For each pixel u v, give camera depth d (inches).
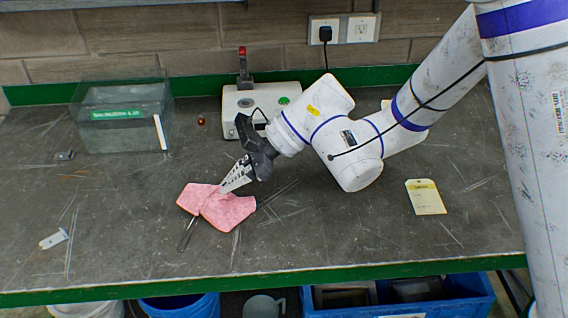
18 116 56.80
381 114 39.20
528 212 20.81
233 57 56.91
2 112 59.40
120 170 49.26
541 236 20.56
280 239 42.07
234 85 55.23
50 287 38.63
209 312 58.69
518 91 18.99
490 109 56.51
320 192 46.42
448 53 29.92
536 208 20.26
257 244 41.68
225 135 51.87
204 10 52.64
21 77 56.32
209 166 49.53
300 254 40.80
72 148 52.09
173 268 39.88
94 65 56.04
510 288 65.47
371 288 64.58
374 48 57.67
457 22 29.13
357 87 60.55
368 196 45.92
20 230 43.28
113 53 55.47
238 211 43.77
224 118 50.48
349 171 36.18
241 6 52.61
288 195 46.17
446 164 49.25
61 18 51.94
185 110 57.24
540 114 18.64
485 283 57.92
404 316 57.81
